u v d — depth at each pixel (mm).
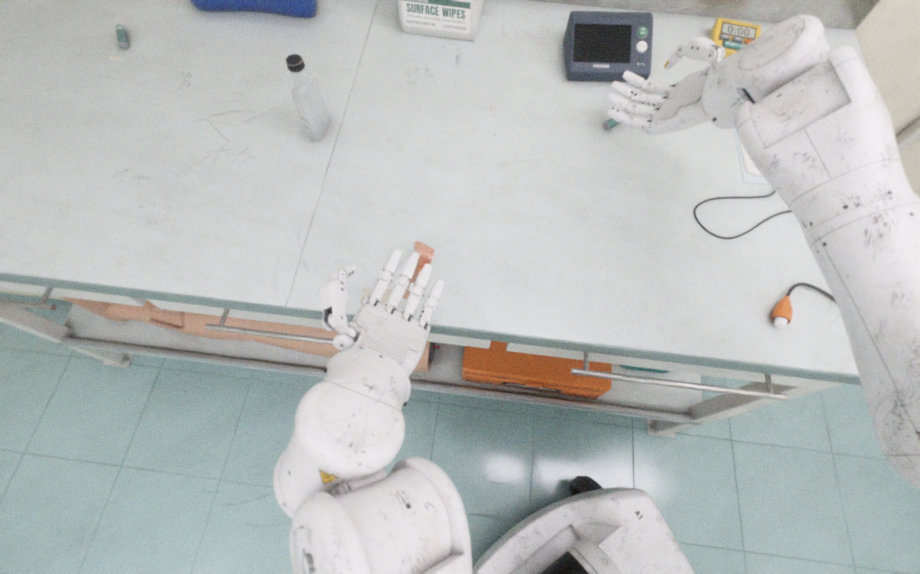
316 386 318
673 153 714
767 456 1317
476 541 1222
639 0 833
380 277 507
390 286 616
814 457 1318
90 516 1237
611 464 1304
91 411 1349
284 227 652
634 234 654
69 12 833
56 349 1424
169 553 1203
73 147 707
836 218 380
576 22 748
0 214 656
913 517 1256
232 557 1201
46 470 1282
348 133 724
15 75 767
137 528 1226
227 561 1197
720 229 658
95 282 615
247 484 1273
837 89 383
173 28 818
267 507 1250
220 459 1298
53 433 1322
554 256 638
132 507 1247
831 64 390
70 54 789
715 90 508
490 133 727
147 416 1345
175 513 1242
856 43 821
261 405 1361
